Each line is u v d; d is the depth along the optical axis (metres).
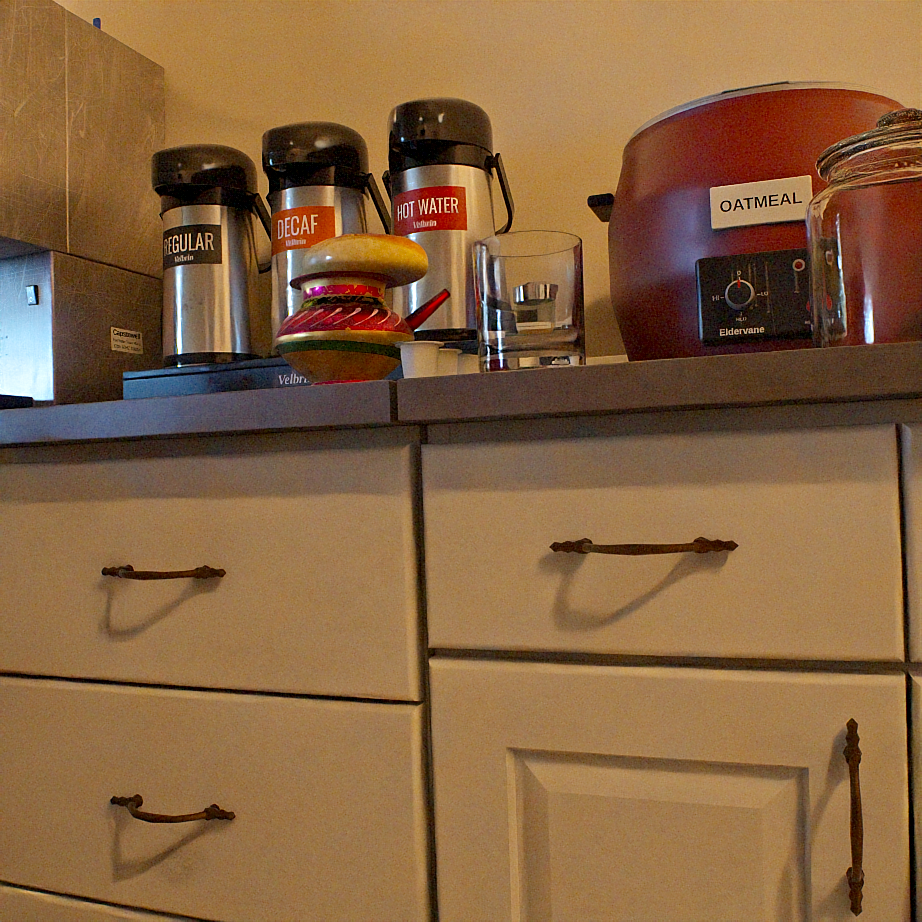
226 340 1.249
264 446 0.727
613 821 0.607
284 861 0.695
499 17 1.342
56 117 1.262
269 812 0.700
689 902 0.589
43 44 1.242
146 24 1.569
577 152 1.300
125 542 0.749
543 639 0.624
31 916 0.785
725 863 0.581
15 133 1.192
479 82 1.353
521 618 0.630
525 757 0.635
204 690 0.730
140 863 0.743
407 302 1.133
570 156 1.304
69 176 1.283
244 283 1.273
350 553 0.676
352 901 0.674
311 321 0.765
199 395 0.688
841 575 0.558
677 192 0.876
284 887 0.695
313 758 0.686
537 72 1.321
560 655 0.641
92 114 1.330
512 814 0.634
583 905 0.614
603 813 0.609
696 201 0.861
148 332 1.434
